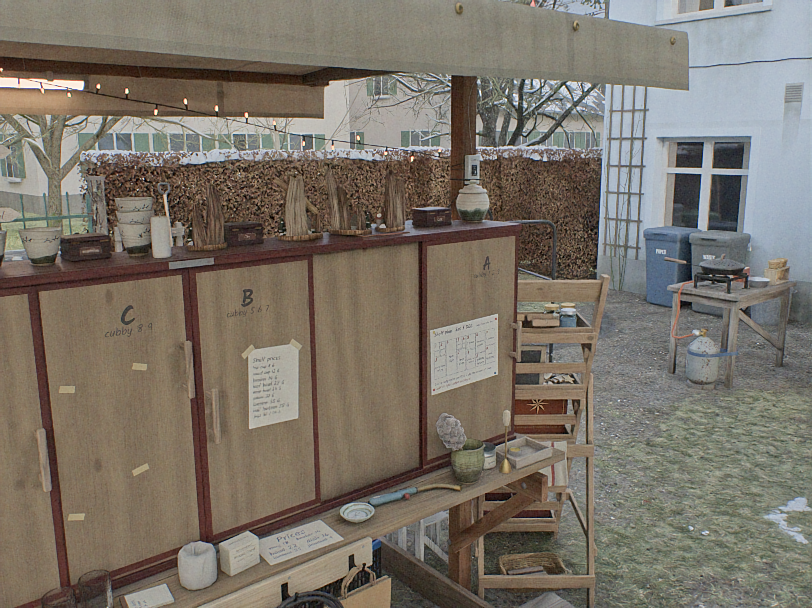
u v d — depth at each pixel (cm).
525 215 1066.9
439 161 1020.7
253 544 185.5
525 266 1139.4
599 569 331.6
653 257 853.6
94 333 166.3
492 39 159.6
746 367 626.7
